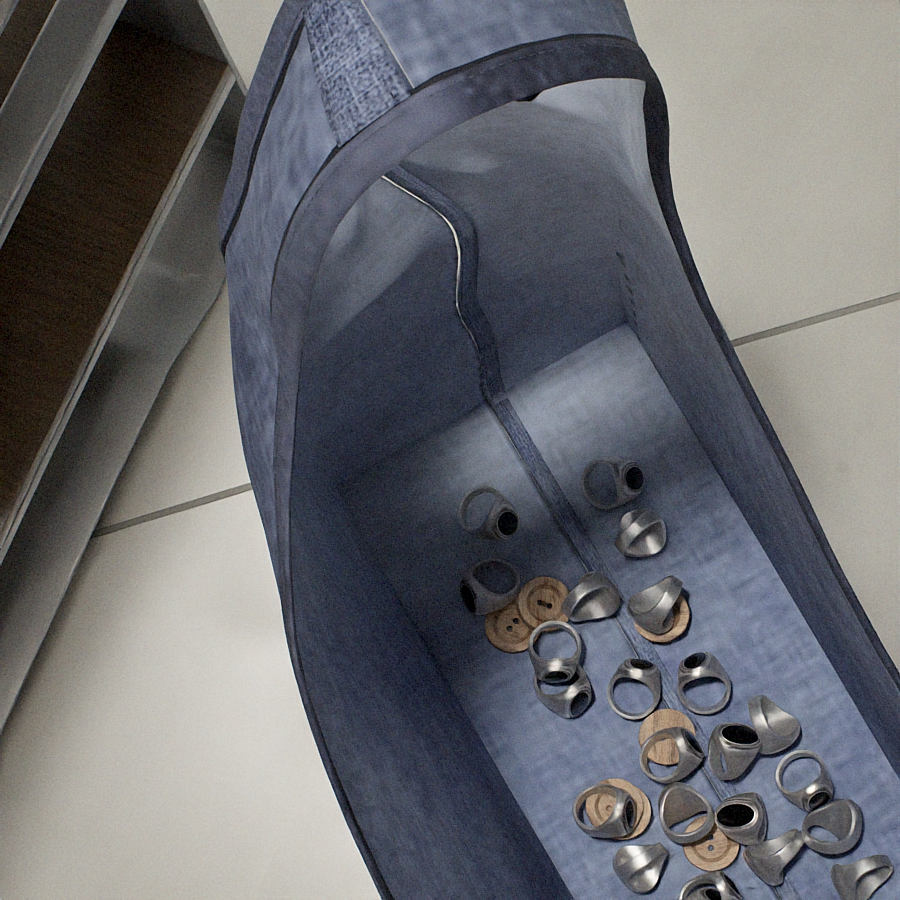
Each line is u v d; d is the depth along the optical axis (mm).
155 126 956
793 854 1063
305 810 1090
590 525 1104
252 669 1096
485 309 979
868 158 1123
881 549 1104
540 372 1111
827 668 1098
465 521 1100
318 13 551
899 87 1127
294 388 645
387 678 890
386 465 1106
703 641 1099
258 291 634
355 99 548
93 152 954
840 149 1123
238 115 1044
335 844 1089
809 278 1117
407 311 911
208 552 1102
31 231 951
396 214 821
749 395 699
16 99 793
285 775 1092
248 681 1096
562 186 860
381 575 1066
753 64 1127
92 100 957
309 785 1091
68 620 1098
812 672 1098
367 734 799
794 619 1100
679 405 1102
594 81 716
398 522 1103
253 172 609
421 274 878
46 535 1072
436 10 550
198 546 1102
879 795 1093
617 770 1093
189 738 1093
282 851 1088
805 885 1088
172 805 1090
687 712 1094
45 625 1068
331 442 999
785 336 1114
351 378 940
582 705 1080
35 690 1094
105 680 1095
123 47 959
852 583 1103
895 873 1089
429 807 839
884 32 1129
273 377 665
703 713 1087
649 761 1093
